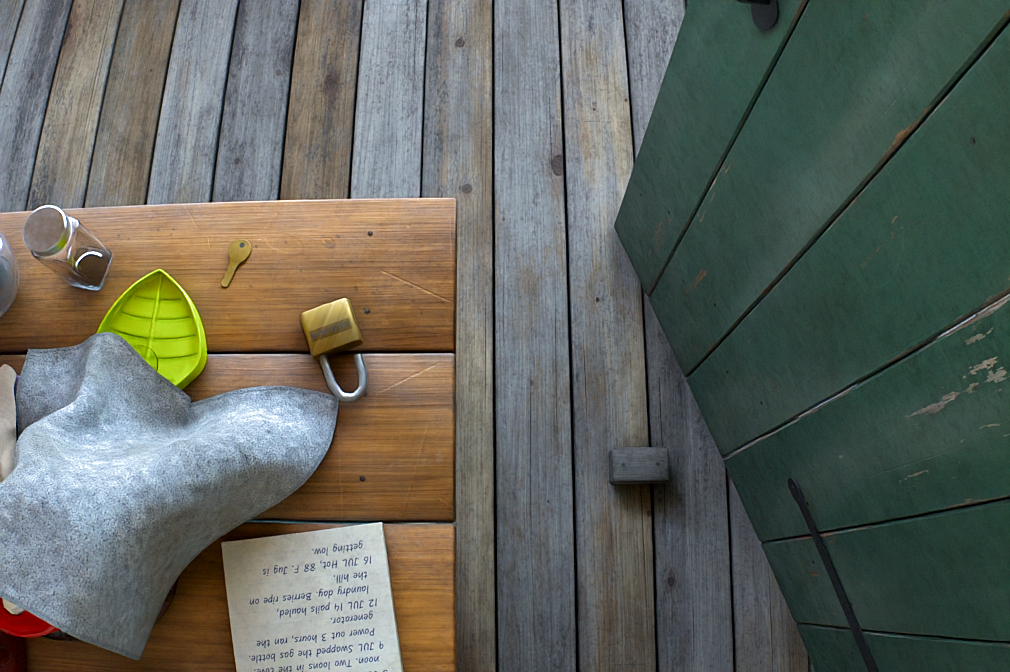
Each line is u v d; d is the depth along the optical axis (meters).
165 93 1.724
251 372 0.828
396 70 1.750
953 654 0.933
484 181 1.691
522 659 1.467
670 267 1.435
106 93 1.722
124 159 1.683
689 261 1.338
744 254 1.129
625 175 1.704
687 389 1.599
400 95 1.735
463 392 1.584
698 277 1.327
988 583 0.813
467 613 1.484
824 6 0.734
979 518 0.796
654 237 1.454
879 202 0.780
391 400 0.826
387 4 1.792
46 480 0.612
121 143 1.692
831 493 1.136
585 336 1.618
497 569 1.507
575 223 1.675
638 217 1.494
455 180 1.689
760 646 1.483
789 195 0.948
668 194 1.313
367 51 1.760
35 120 1.703
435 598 0.780
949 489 0.836
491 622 1.482
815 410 1.095
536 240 1.663
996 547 0.780
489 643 1.472
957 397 0.769
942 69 0.618
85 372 0.763
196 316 0.824
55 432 0.693
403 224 0.871
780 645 1.484
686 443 1.573
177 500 0.666
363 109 1.724
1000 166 0.598
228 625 0.766
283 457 0.755
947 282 0.722
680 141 1.186
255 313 0.843
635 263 1.615
